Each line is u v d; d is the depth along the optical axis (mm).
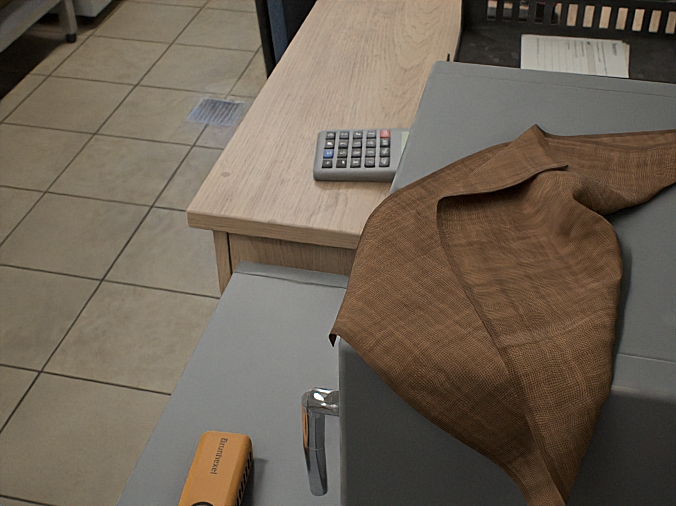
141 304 2045
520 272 539
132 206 2340
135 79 2878
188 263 2157
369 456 549
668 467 496
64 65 2958
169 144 2573
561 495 491
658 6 1332
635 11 1343
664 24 1346
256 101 1238
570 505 534
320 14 1457
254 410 859
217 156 2522
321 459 699
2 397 1829
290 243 1050
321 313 964
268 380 889
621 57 1315
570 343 485
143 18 3236
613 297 509
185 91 2815
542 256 550
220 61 2970
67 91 2821
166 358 1912
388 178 1077
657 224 578
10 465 1696
